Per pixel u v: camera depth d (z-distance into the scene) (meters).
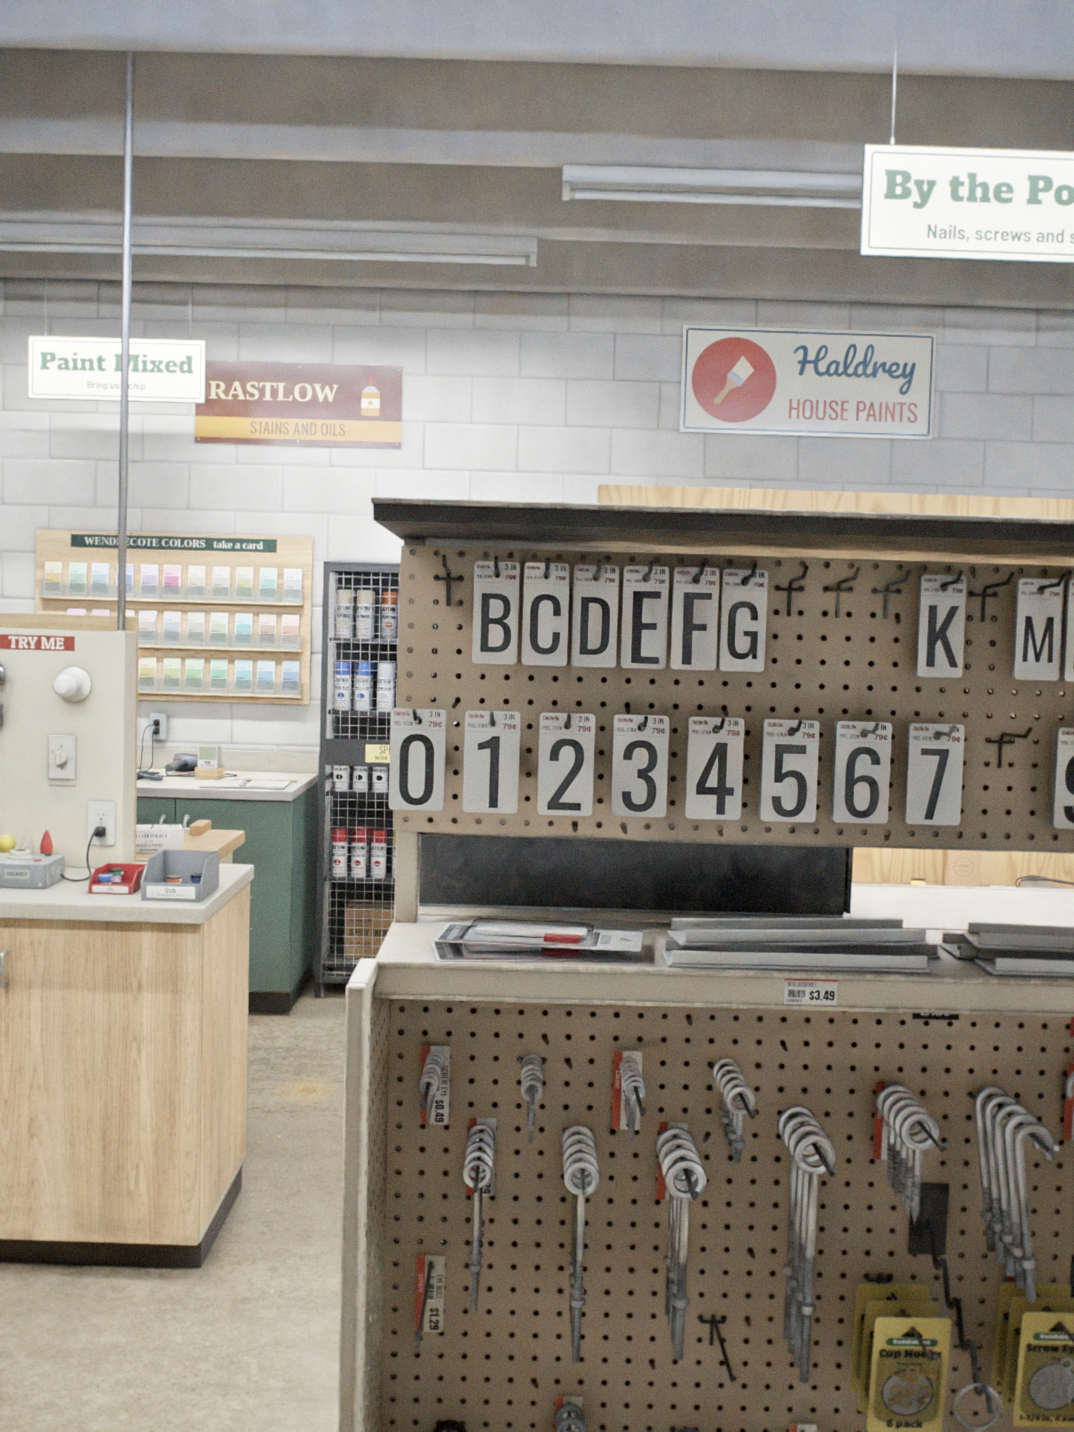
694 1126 1.514
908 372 6.125
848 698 1.487
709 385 6.126
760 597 1.453
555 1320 1.527
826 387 6.128
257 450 6.144
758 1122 1.514
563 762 1.446
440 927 1.493
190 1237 3.314
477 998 1.331
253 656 6.181
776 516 1.272
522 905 1.602
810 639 1.483
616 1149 1.516
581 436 6.143
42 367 5.638
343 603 5.876
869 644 1.484
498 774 1.451
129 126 3.647
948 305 6.114
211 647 6.142
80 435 6.137
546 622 1.446
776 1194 1.519
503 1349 1.529
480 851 1.598
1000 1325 1.480
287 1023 5.512
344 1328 1.242
